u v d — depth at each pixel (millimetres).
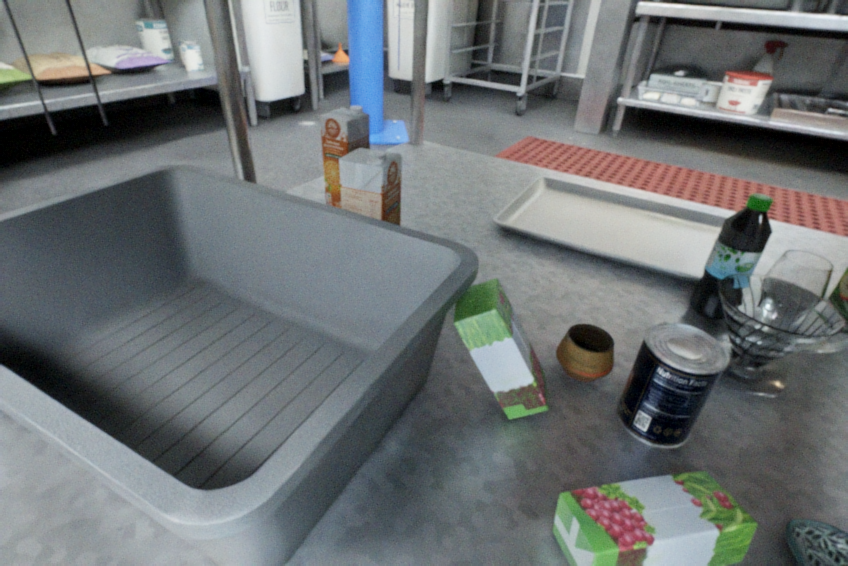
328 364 631
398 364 399
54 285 613
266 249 693
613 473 517
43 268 599
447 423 563
